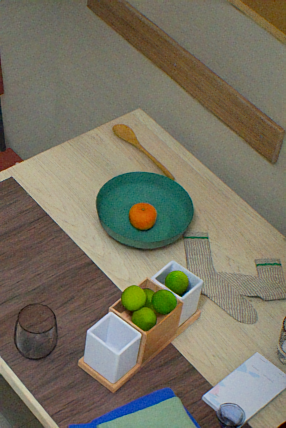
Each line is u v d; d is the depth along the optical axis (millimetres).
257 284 2355
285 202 2482
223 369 2223
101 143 2649
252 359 2227
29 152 3273
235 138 2537
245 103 2425
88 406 2157
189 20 2493
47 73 3078
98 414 2145
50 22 2944
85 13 2848
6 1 2796
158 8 2573
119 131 2671
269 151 2423
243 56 2388
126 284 2364
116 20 2709
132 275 2381
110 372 2152
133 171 2588
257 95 2404
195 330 2286
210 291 2347
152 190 2517
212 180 2573
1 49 2904
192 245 2433
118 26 2713
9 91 3036
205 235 2453
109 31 2789
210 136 2616
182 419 2109
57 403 2160
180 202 2483
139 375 2207
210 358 2240
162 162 2610
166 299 2154
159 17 2584
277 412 2158
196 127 2648
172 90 2667
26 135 3210
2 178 2567
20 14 2857
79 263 2397
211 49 2471
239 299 2334
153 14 2599
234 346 2261
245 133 2468
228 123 2505
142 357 2185
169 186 2497
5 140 3169
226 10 2370
